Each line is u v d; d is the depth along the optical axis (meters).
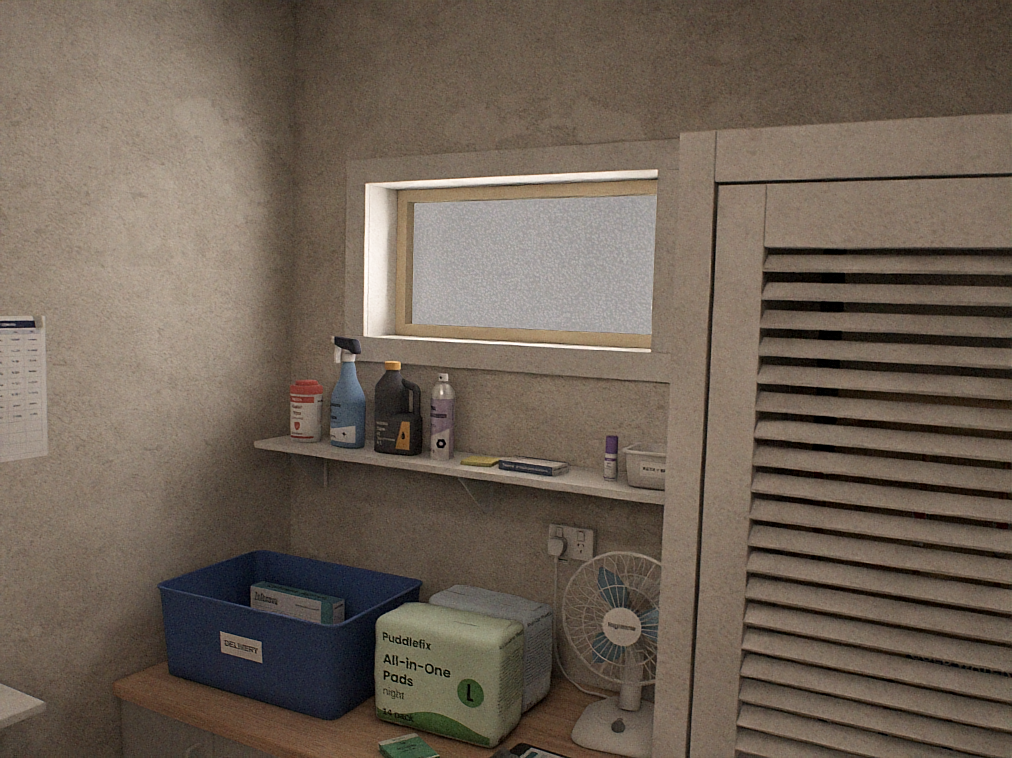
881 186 1.189
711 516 1.334
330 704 1.893
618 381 2.052
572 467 2.099
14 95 1.764
